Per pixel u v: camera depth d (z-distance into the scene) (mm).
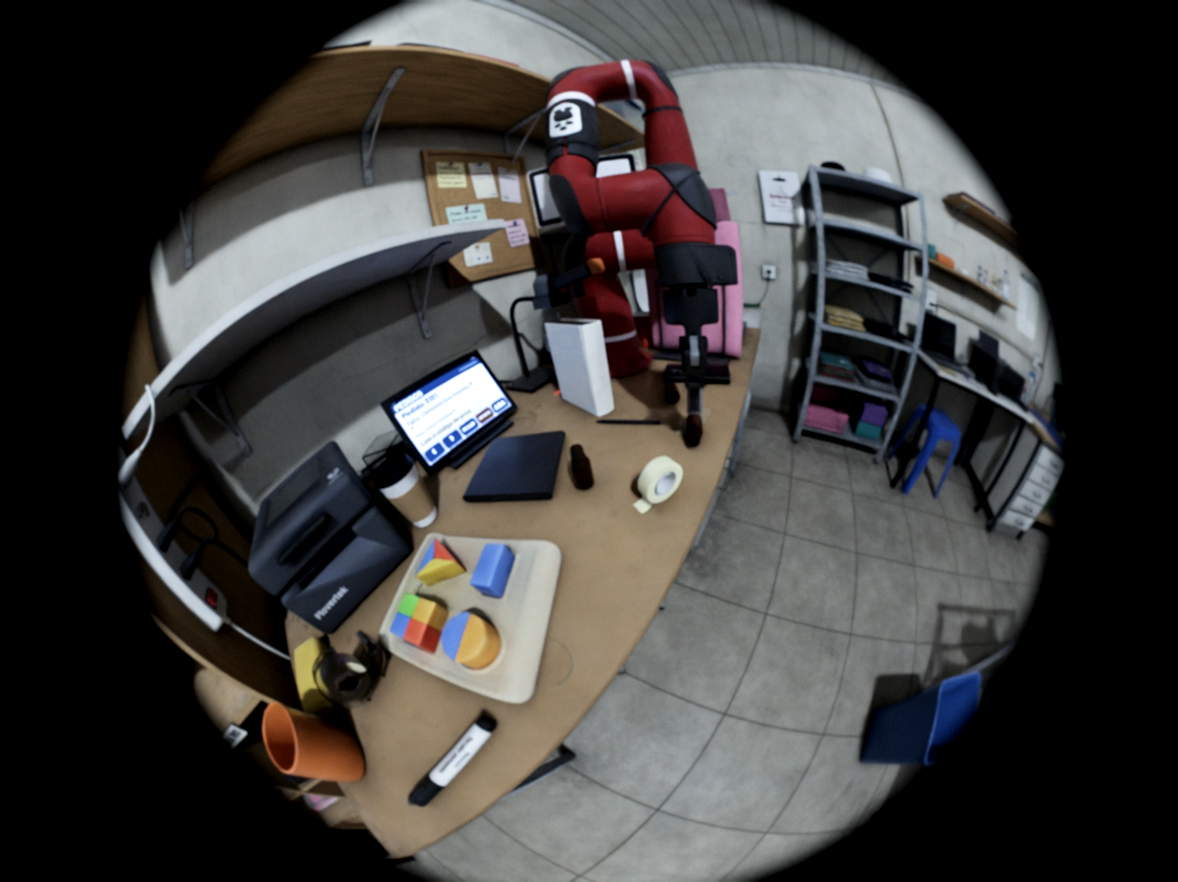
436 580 252
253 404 238
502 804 252
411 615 196
